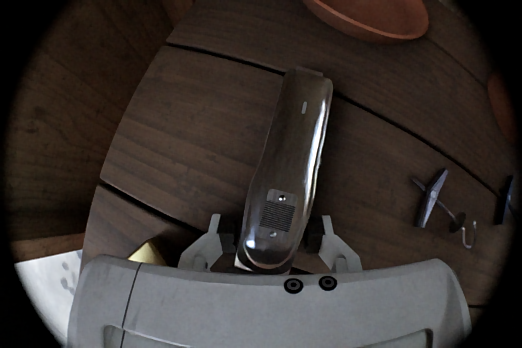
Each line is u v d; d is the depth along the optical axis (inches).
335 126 6.55
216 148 6.49
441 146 6.52
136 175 6.42
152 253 5.50
